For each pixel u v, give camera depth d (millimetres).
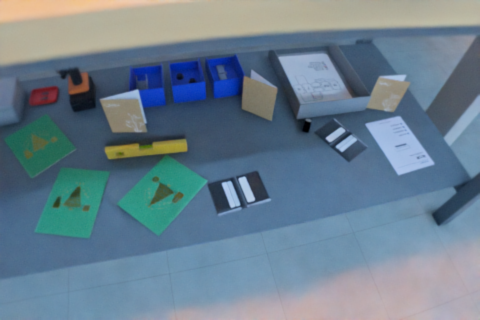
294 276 952
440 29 334
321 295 923
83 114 997
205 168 914
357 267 980
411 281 962
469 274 984
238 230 814
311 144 994
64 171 867
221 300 895
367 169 955
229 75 1145
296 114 1039
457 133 1154
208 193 868
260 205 859
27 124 957
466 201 942
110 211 814
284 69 1181
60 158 891
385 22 260
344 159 970
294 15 235
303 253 996
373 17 253
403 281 961
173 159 920
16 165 867
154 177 881
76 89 961
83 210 805
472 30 347
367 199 894
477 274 985
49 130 946
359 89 1102
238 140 981
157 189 860
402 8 251
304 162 952
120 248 760
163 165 906
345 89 1144
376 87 1032
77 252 743
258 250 992
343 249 1012
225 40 285
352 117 1076
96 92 1058
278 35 294
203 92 1045
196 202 850
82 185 847
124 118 918
